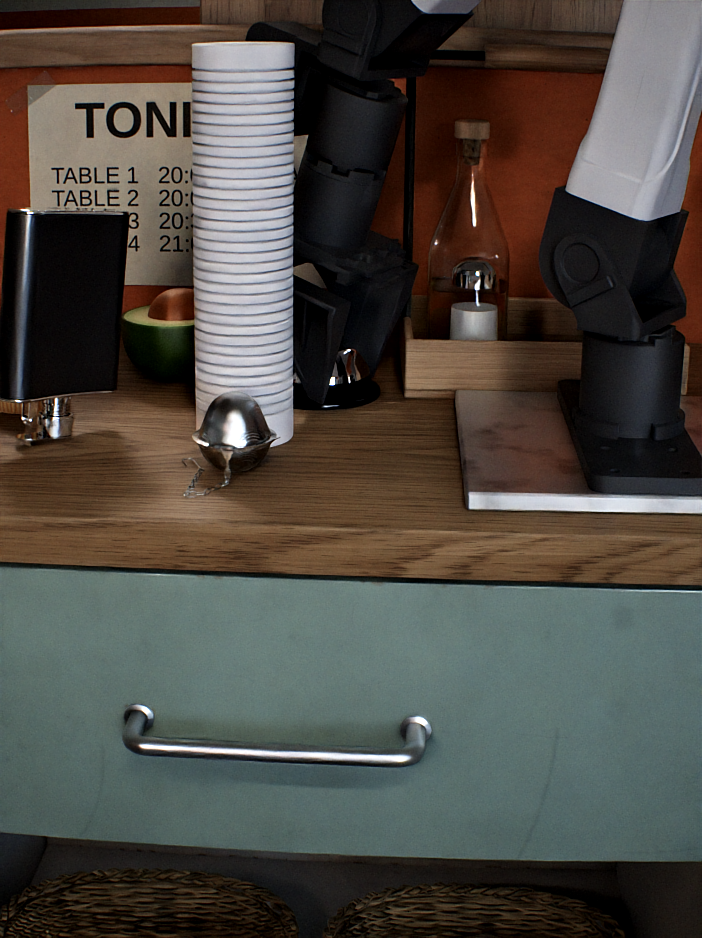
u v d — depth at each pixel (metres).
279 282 0.862
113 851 1.347
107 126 1.142
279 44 0.819
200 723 0.817
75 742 0.827
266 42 0.849
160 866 1.326
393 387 1.024
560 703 0.801
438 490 0.822
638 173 0.799
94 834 0.848
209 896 1.190
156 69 1.126
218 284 0.855
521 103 1.121
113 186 1.159
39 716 0.822
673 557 0.762
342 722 0.812
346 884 1.306
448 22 0.893
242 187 0.832
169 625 0.798
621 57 0.789
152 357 1.001
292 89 0.921
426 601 0.784
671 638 0.784
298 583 0.785
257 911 1.172
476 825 0.830
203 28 1.105
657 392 0.841
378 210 1.156
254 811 0.835
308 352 0.954
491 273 0.994
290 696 0.808
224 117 0.819
